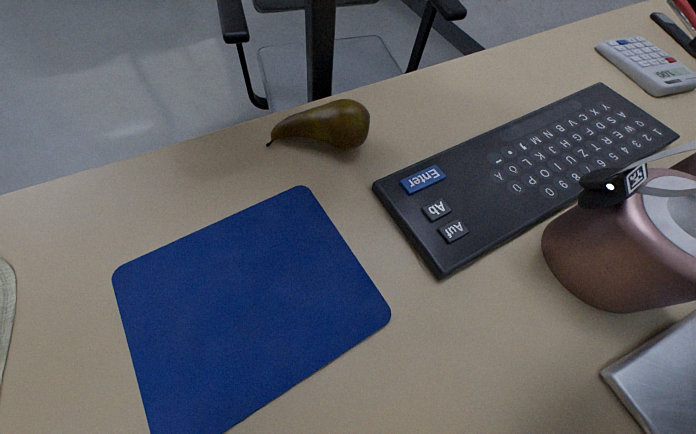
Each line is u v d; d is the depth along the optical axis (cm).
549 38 53.3
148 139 133.6
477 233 30.9
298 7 89.4
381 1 204.3
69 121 136.6
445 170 34.8
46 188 33.2
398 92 44.1
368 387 25.1
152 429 22.7
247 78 82.3
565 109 41.2
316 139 38.7
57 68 153.9
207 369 24.9
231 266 29.3
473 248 30.0
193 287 28.2
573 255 28.3
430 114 42.1
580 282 28.5
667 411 24.3
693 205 24.2
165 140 133.8
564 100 42.2
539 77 47.6
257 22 184.3
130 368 25.0
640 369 25.8
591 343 27.8
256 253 30.1
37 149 127.9
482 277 30.5
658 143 38.7
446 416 24.4
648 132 39.7
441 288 29.7
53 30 169.5
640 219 23.2
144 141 133.0
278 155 37.1
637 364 26.0
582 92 43.2
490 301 29.3
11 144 128.5
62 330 26.2
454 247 29.9
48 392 23.9
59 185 33.4
